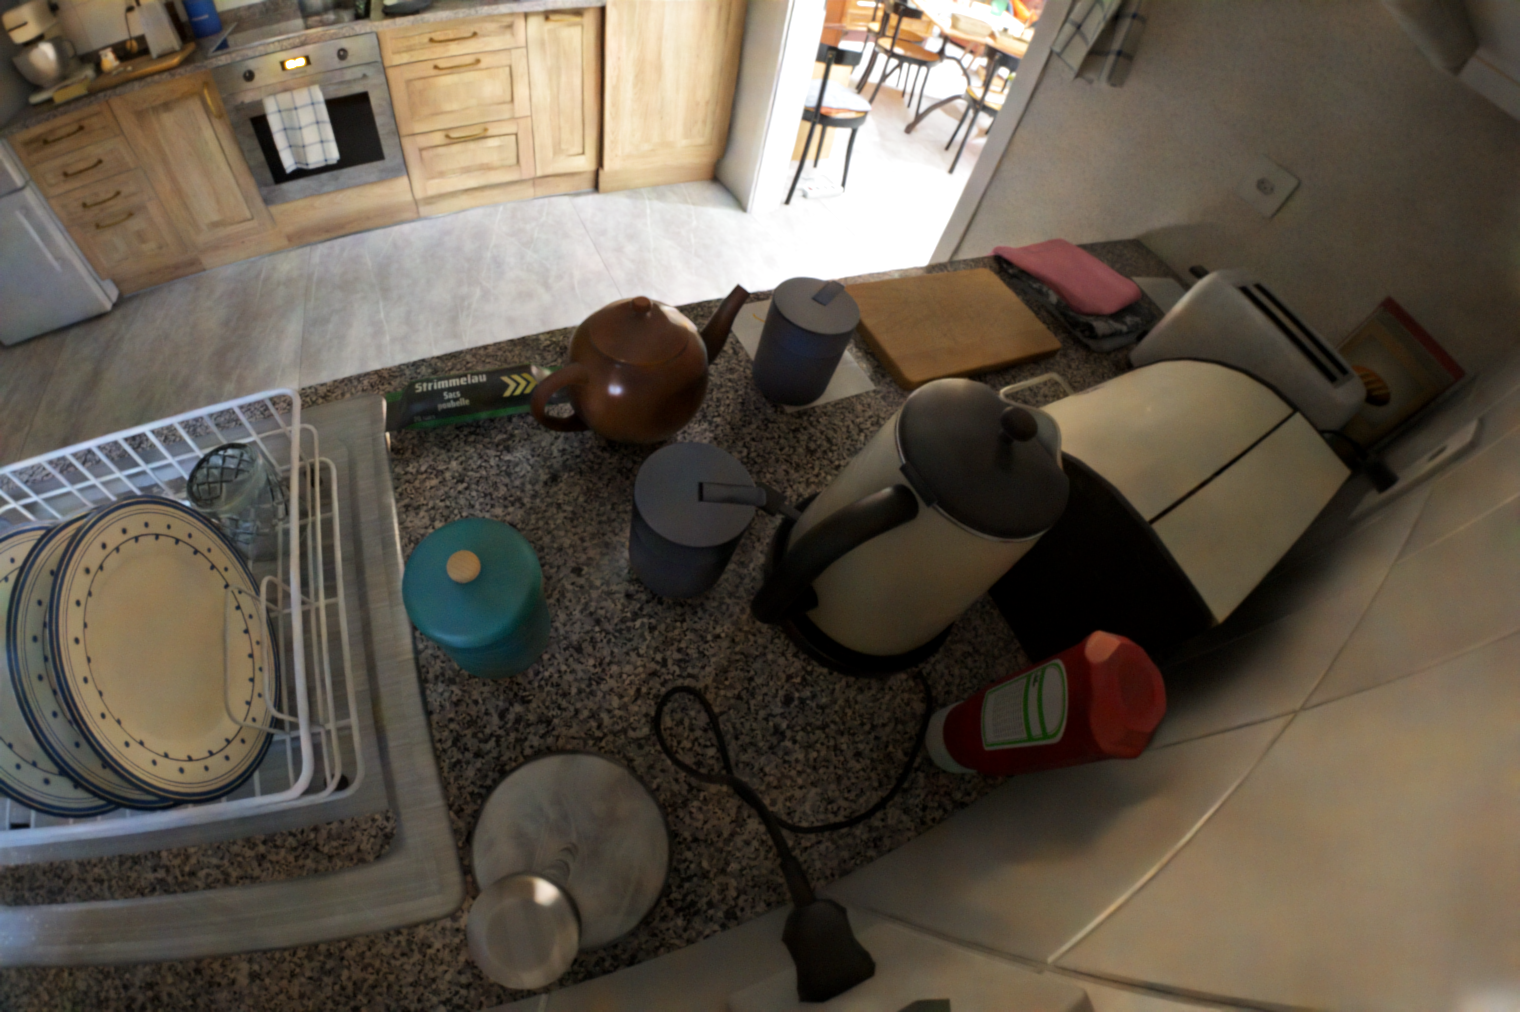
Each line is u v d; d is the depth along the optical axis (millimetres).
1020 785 341
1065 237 1088
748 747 398
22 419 1648
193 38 1694
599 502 526
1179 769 206
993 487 284
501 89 1965
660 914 326
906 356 631
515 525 509
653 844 346
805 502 507
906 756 390
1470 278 376
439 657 433
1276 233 654
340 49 1619
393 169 2057
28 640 218
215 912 297
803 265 2239
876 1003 146
